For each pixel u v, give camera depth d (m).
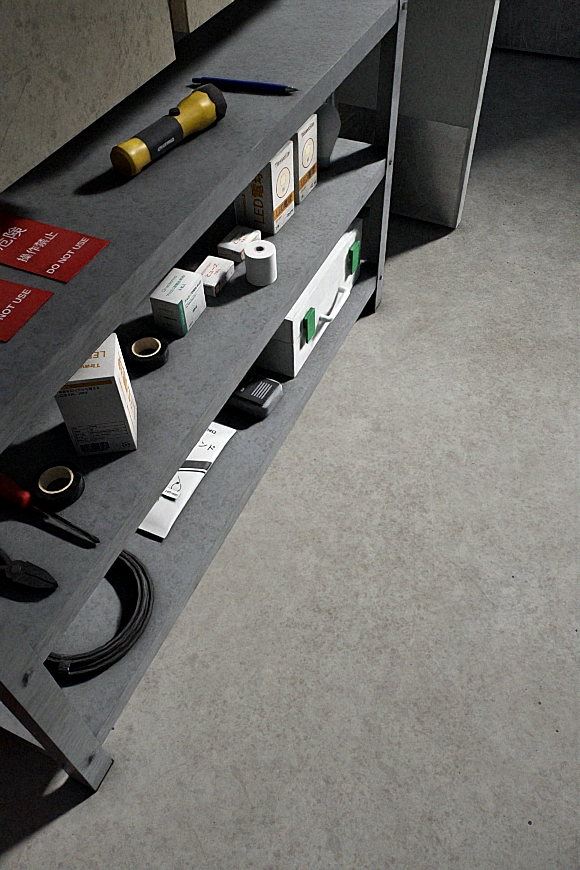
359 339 1.550
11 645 0.671
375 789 0.960
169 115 0.806
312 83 0.932
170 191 0.767
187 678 1.066
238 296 1.071
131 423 0.862
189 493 1.152
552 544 1.202
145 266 0.690
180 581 1.058
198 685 1.059
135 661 0.979
